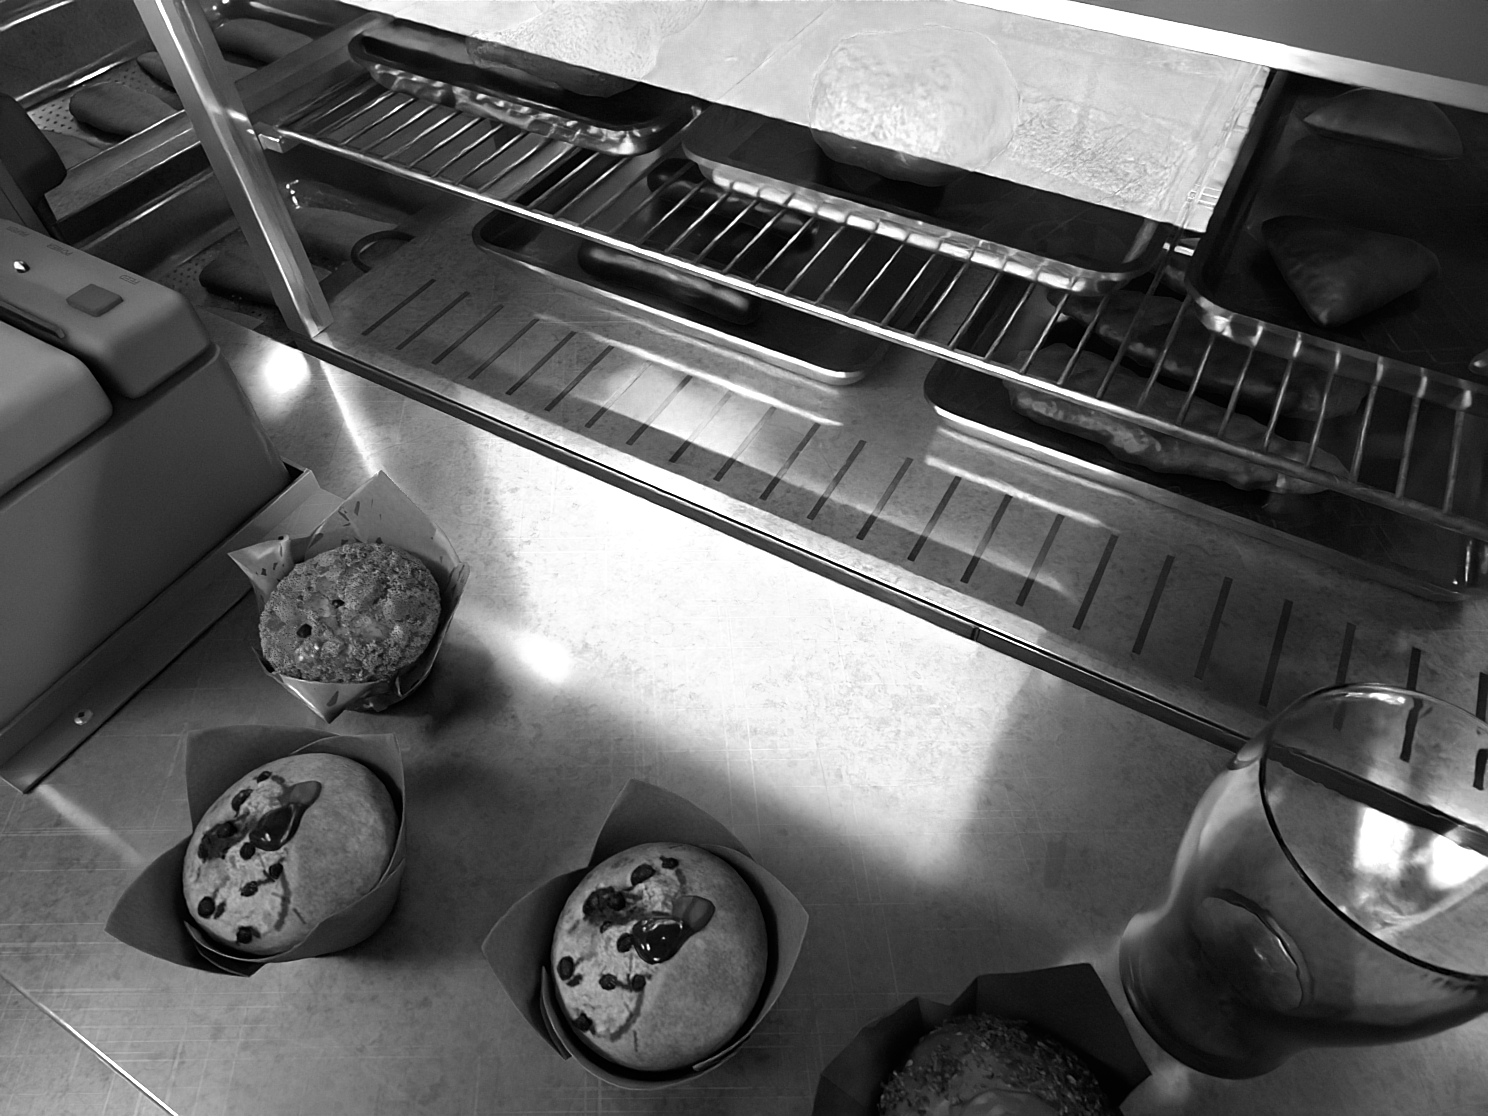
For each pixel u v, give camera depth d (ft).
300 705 1.454
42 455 1.282
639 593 1.585
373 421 1.849
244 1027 1.171
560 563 1.626
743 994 1.026
